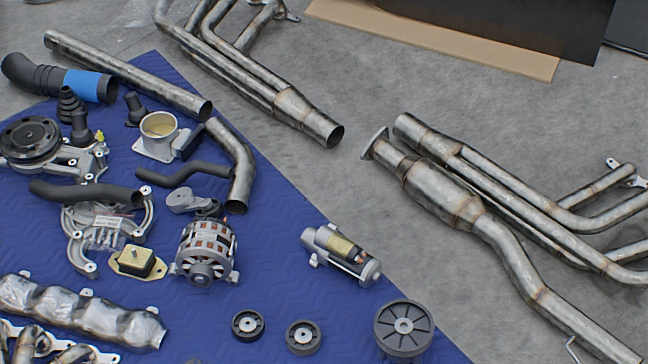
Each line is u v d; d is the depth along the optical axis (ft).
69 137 7.509
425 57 8.549
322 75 8.382
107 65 8.181
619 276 6.468
